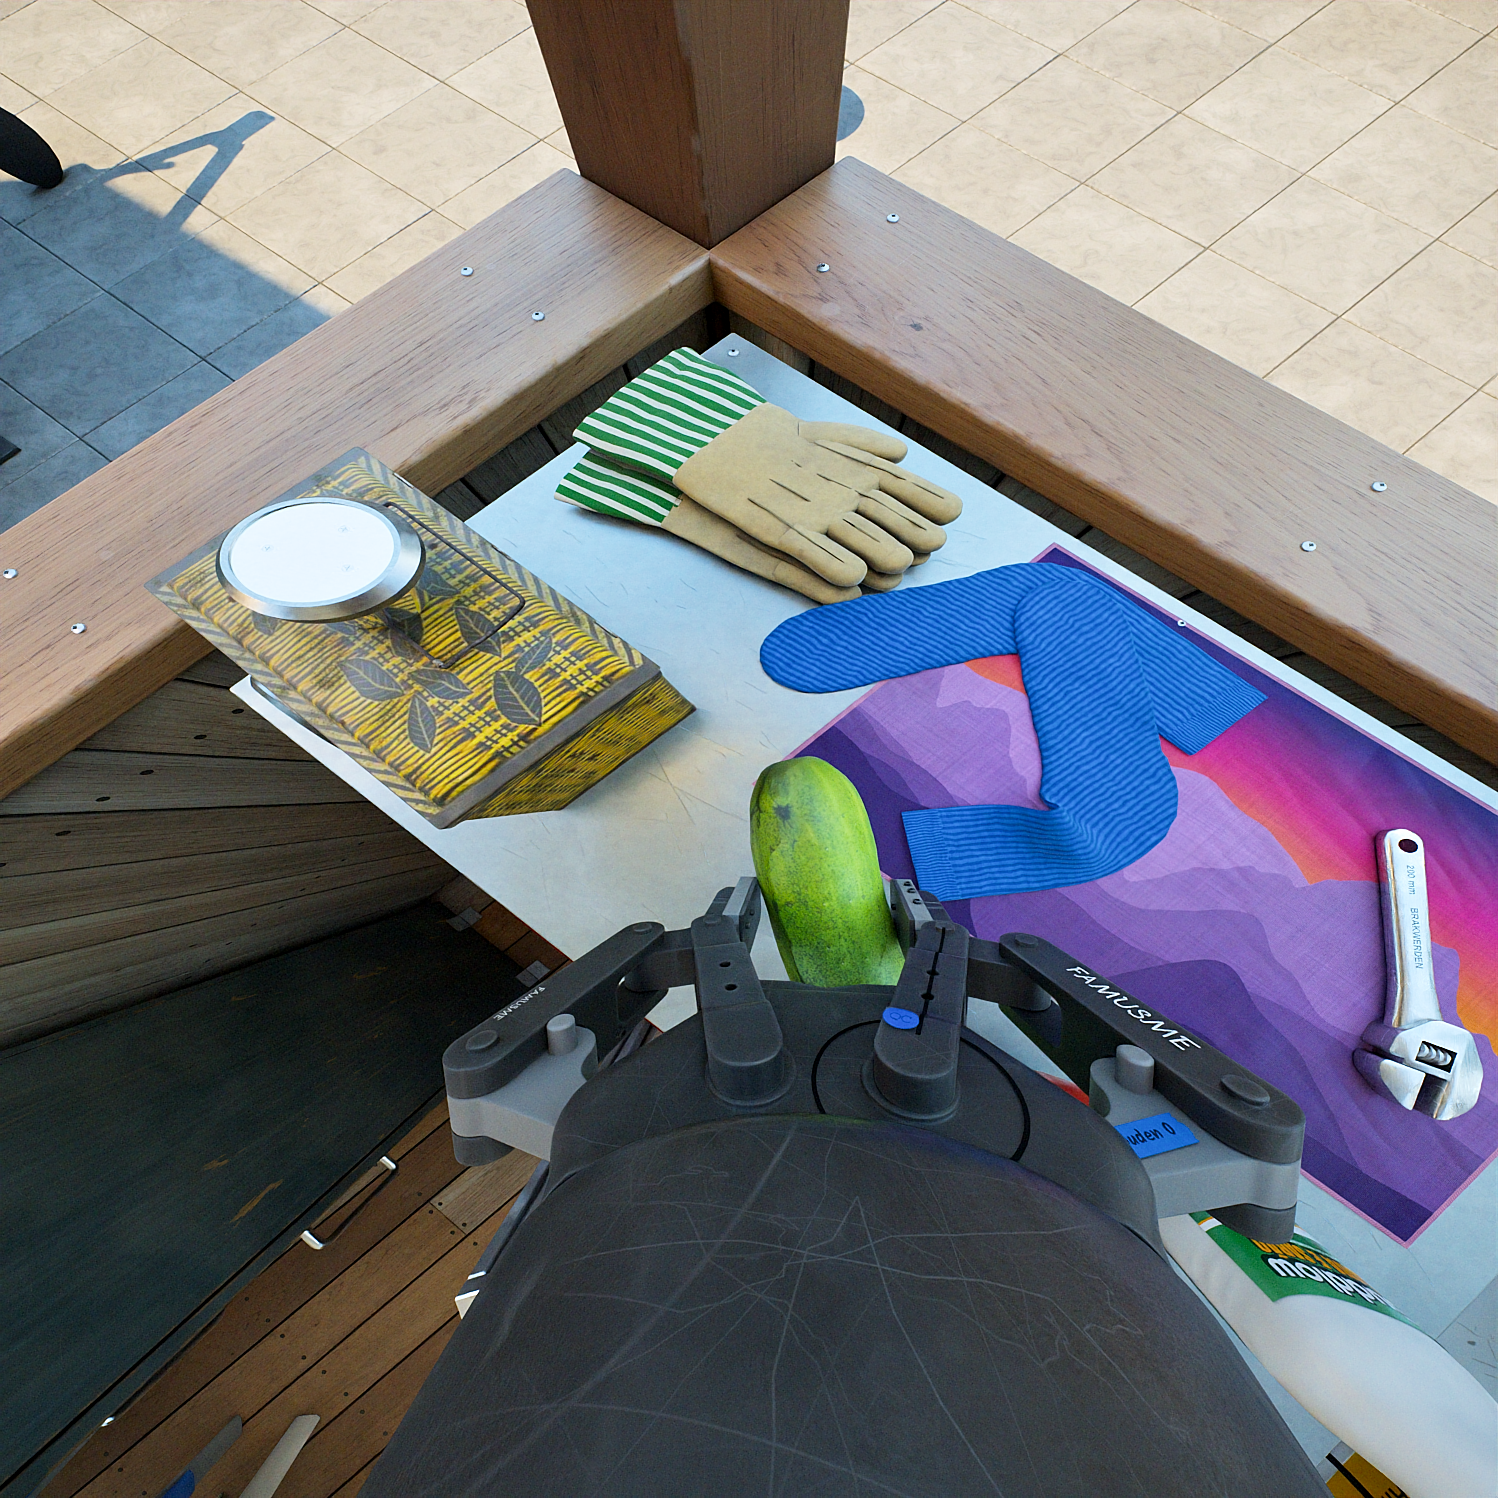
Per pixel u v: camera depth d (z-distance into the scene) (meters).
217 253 1.555
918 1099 0.067
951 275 0.332
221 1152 0.582
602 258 0.339
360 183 1.584
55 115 1.648
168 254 1.558
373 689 0.202
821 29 0.280
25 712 0.299
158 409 1.478
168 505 0.318
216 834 0.516
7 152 1.509
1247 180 1.526
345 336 0.334
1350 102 1.562
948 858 0.291
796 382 0.345
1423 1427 0.162
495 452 0.354
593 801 0.305
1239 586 0.310
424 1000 0.954
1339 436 0.310
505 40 1.662
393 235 1.557
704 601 0.323
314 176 1.591
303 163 1.602
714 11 0.245
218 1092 0.630
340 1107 0.701
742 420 0.306
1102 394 0.317
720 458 0.300
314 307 1.520
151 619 0.306
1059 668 0.304
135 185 1.601
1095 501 0.320
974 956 0.118
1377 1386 0.172
